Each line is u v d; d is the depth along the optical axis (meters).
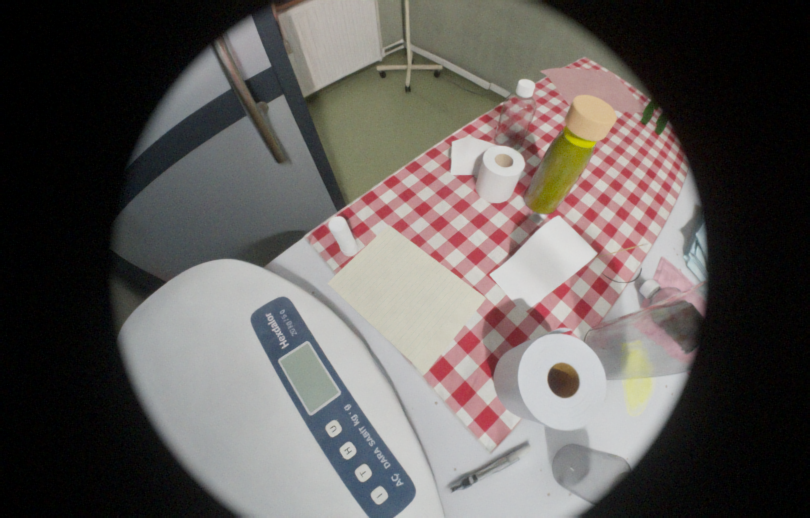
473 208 0.471
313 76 1.739
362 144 1.732
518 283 0.406
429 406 0.347
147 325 0.331
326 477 0.268
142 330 0.328
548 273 0.372
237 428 0.302
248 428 0.302
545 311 0.390
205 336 0.341
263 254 0.975
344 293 0.416
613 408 0.329
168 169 0.543
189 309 0.344
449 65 1.927
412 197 0.487
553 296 0.399
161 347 0.329
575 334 0.374
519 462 0.312
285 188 0.840
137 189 0.508
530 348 0.275
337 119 1.857
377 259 0.437
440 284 0.415
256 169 0.720
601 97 0.604
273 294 0.366
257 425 0.301
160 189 0.558
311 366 0.323
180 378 0.324
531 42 1.380
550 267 0.366
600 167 0.503
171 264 0.716
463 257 0.433
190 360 0.333
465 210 0.470
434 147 0.537
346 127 1.813
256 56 0.511
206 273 0.362
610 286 0.401
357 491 0.260
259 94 0.579
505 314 0.392
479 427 0.332
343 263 0.438
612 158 0.513
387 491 0.264
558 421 0.244
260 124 0.569
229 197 0.719
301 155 0.794
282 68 0.569
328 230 0.466
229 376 0.329
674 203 0.463
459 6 1.527
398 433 0.297
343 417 0.298
